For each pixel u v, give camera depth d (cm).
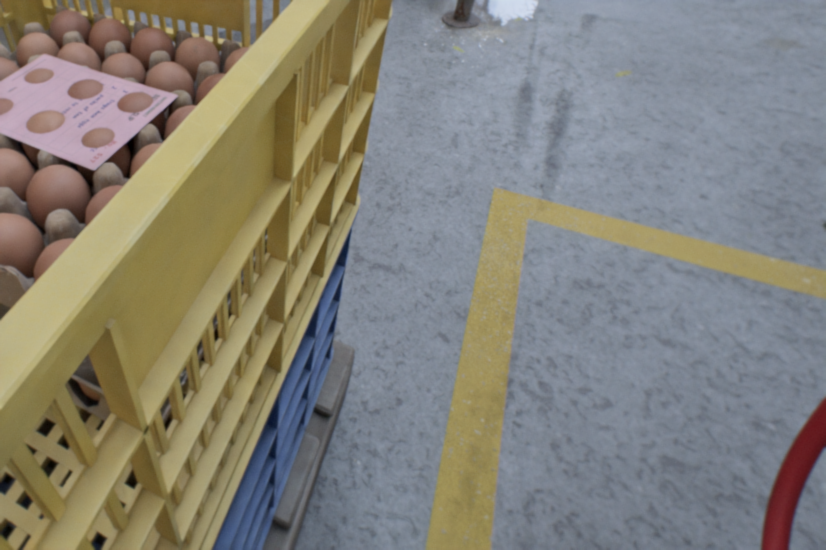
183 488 29.4
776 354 88.8
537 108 138.7
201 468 30.3
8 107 42.1
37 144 38.6
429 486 75.8
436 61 158.0
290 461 65.3
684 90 141.0
